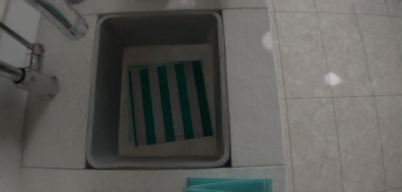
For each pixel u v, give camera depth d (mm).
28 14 422
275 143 396
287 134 1278
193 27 507
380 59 1373
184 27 506
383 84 1335
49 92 410
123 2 465
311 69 1363
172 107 553
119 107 554
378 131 1269
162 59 586
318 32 1419
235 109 411
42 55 387
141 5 462
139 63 585
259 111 409
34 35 443
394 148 1243
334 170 1227
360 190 1196
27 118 412
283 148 394
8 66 311
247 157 391
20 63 403
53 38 450
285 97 1327
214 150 532
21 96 405
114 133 515
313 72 1359
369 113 1295
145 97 561
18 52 397
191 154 531
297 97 1326
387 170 1215
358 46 1395
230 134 401
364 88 1331
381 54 1381
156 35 540
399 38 1407
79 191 382
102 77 458
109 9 462
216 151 528
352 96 1321
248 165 388
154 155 532
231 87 420
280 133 400
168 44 590
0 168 340
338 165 1232
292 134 1278
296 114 1303
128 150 536
